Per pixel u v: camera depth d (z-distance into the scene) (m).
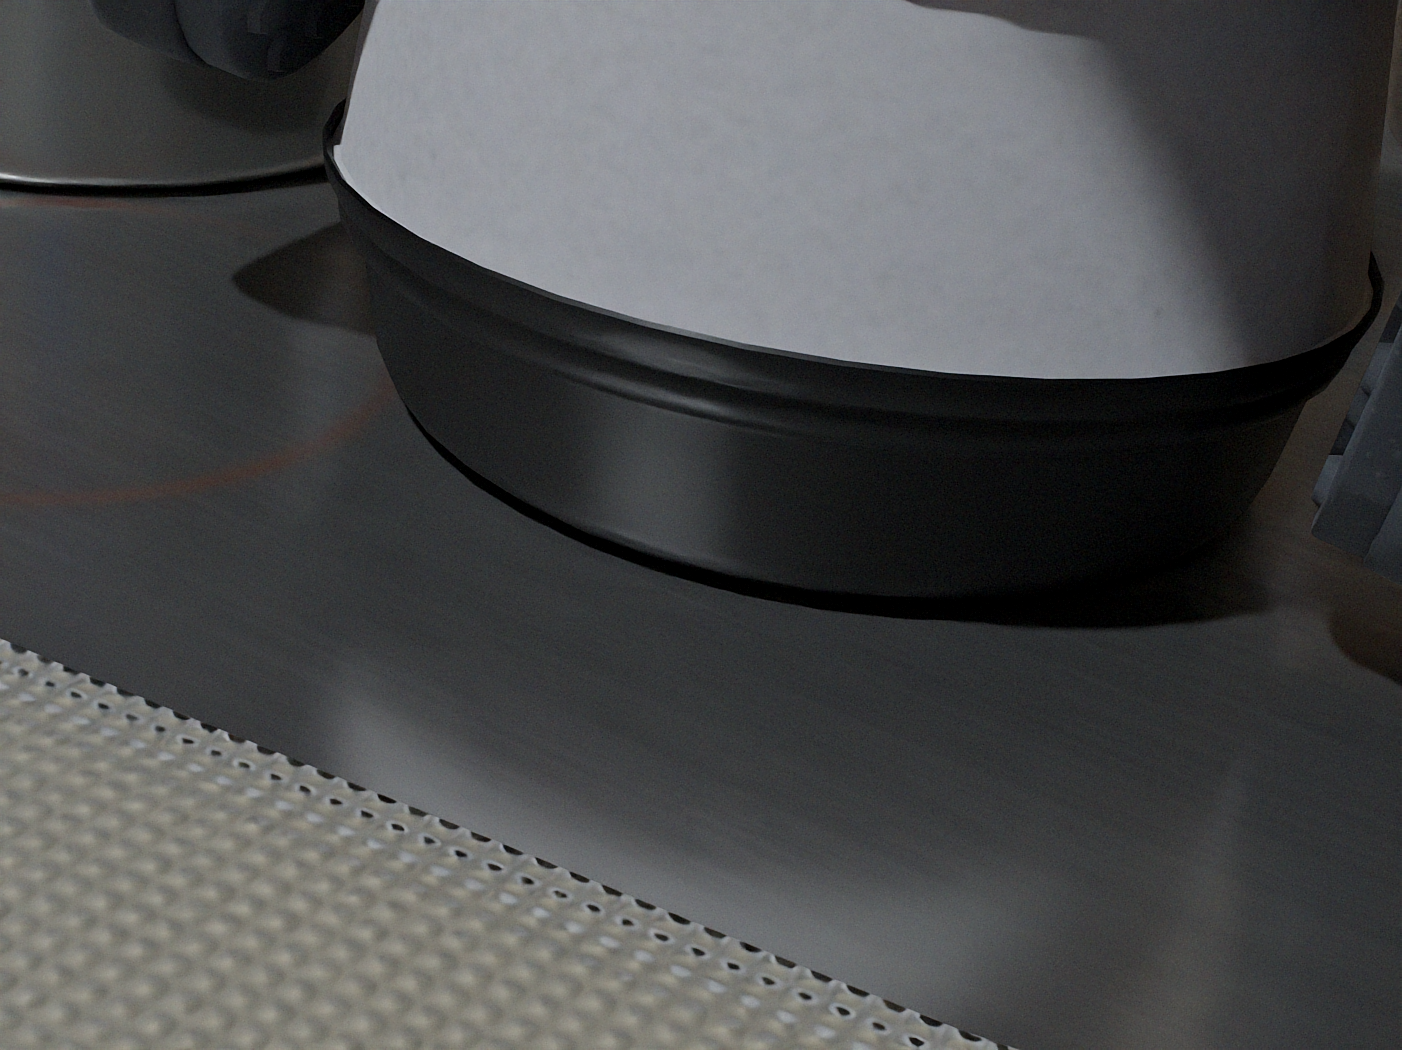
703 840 0.111
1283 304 0.128
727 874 0.109
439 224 0.129
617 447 0.128
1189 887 0.112
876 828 0.113
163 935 0.088
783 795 0.115
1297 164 0.125
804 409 0.122
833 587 0.130
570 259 0.124
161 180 0.172
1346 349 0.135
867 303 0.120
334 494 0.136
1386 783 0.122
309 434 0.142
